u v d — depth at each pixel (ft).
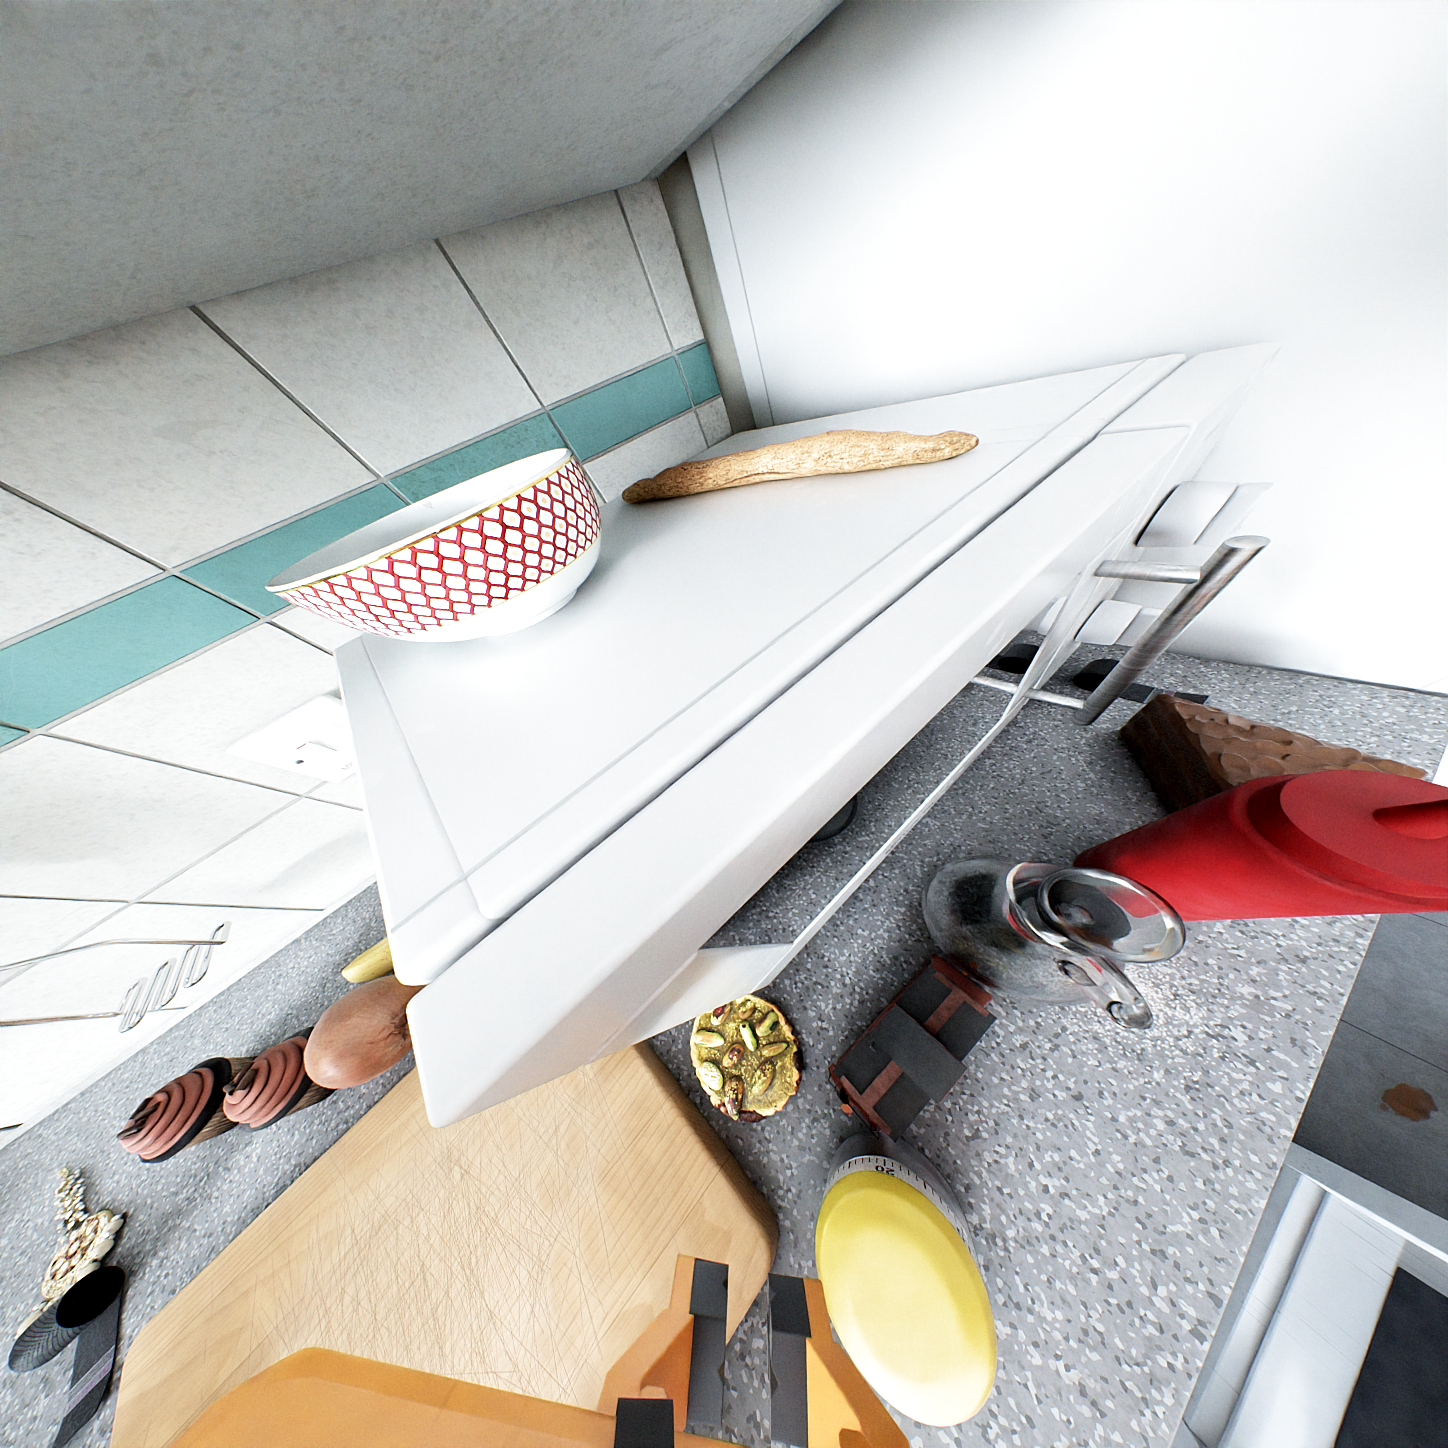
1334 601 0.855
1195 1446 1.377
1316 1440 1.339
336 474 0.873
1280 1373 1.426
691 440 1.335
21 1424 0.739
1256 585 0.911
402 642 0.810
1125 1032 0.667
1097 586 0.725
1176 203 0.600
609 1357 0.561
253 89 0.383
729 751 0.340
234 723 0.988
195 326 0.679
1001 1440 0.475
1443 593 0.755
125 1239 0.898
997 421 0.670
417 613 0.484
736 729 0.372
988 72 0.604
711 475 0.847
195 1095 0.950
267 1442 0.216
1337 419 0.669
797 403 1.213
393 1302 0.661
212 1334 0.700
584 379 1.061
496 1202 0.708
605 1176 0.689
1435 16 0.429
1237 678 1.023
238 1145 0.965
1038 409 0.652
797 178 0.819
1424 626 0.805
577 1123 0.751
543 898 0.294
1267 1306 1.527
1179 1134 0.583
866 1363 0.444
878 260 0.847
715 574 0.584
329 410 0.818
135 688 0.855
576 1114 0.761
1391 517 0.719
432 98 0.476
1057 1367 0.495
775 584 0.508
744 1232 0.602
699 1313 0.312
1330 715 0.901
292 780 1.134
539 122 0.593
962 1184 0.610
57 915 0.973
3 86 0.307
